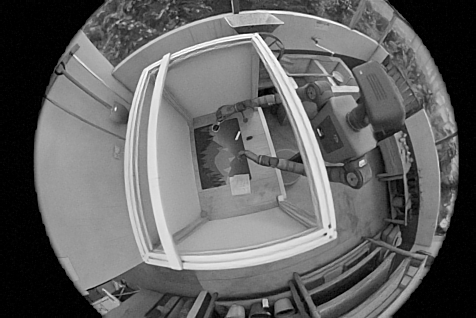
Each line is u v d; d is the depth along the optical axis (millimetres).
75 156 337
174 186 623
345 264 1113
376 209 1452
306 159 312
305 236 262
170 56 411
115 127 817
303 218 405
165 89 593
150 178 289
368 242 1191
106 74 568
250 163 933
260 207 871
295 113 323
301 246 257
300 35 932
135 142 356
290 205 646
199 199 897
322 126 444
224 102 933
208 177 923
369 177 324
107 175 664
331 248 1409
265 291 1316
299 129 314
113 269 342
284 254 256
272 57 373
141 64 795
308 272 1351
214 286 1360
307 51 1179
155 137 311
